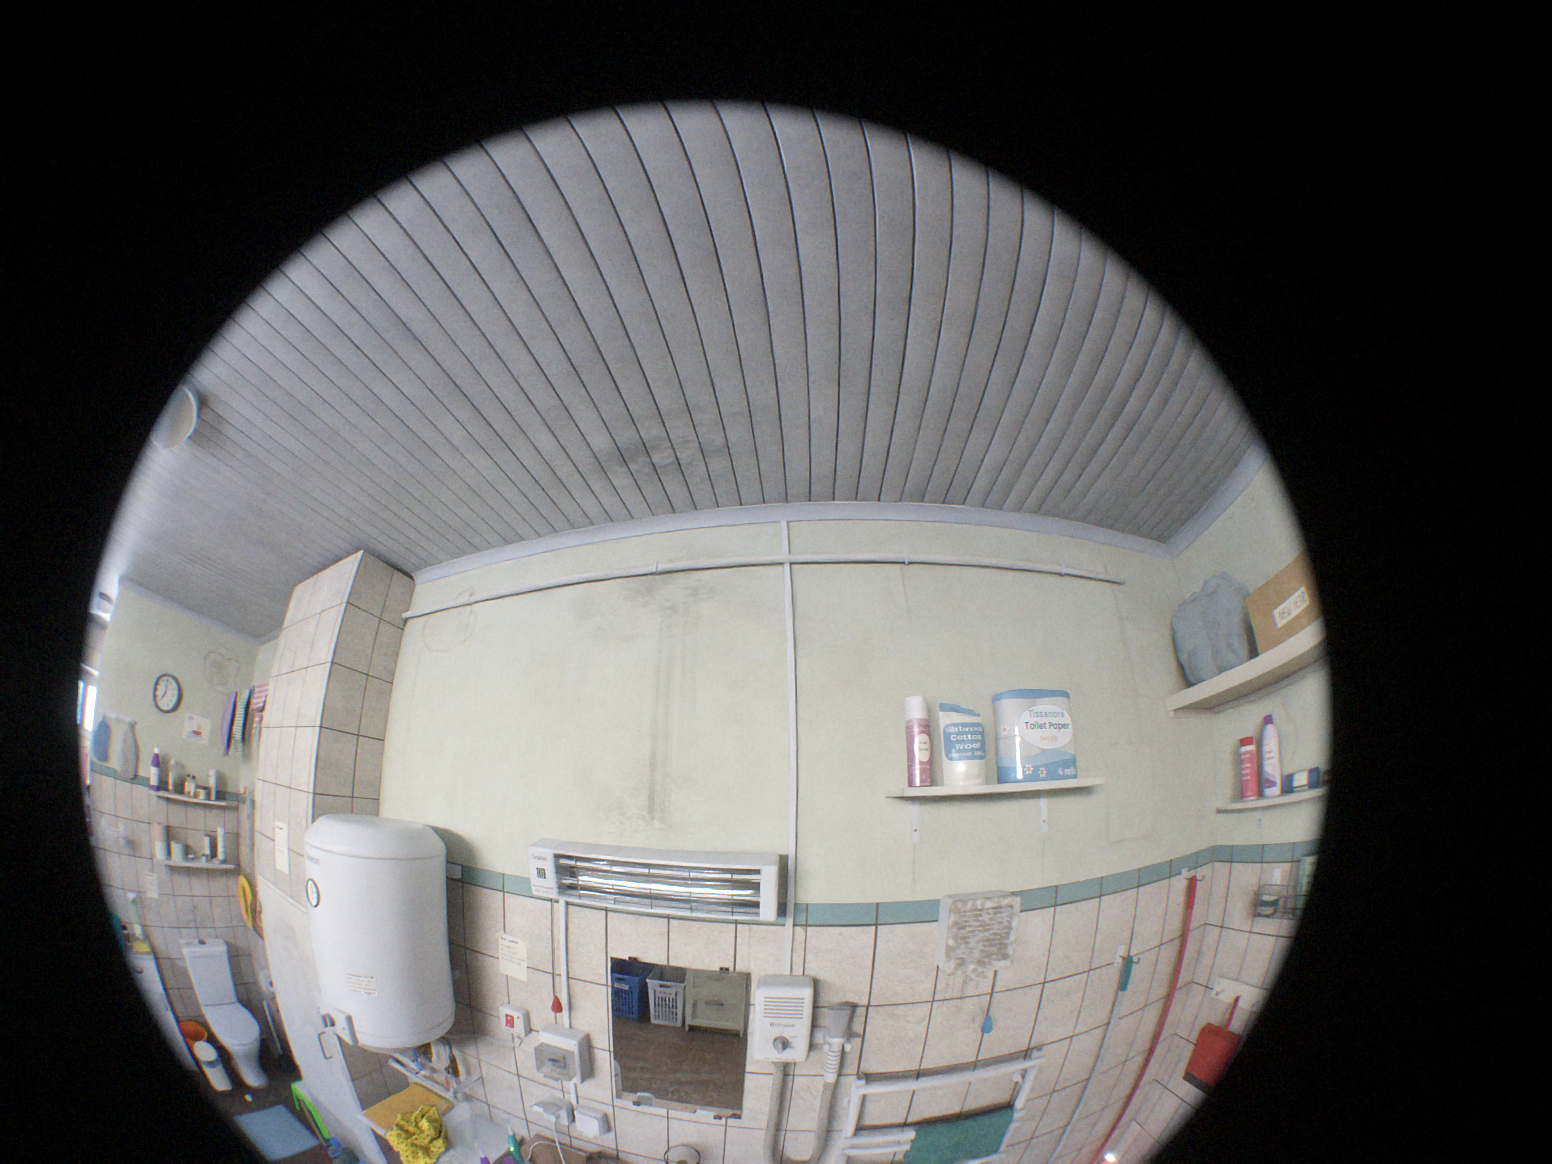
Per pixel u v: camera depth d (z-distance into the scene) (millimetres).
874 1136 621
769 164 179
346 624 1024
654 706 1019
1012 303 320
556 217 263
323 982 609
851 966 811
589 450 825
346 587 1031
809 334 515
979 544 925
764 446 817
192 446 293
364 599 1087
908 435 720
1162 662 739
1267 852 318
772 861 799
